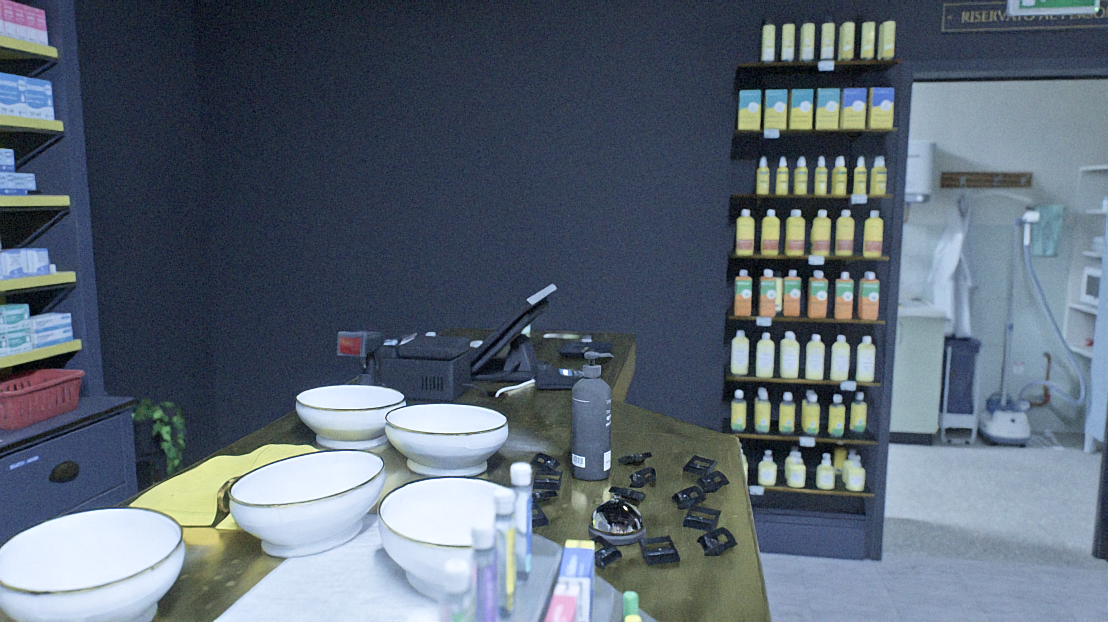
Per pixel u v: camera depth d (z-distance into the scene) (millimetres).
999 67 3108
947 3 3108
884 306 3314
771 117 3059
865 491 3199
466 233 3577
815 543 3480
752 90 3057
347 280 3705
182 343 3642
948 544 3628
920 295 5419
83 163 2608
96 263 3103
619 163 3418
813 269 3342
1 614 926
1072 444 5125
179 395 3631
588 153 3435
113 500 2607
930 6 3129
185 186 3632
